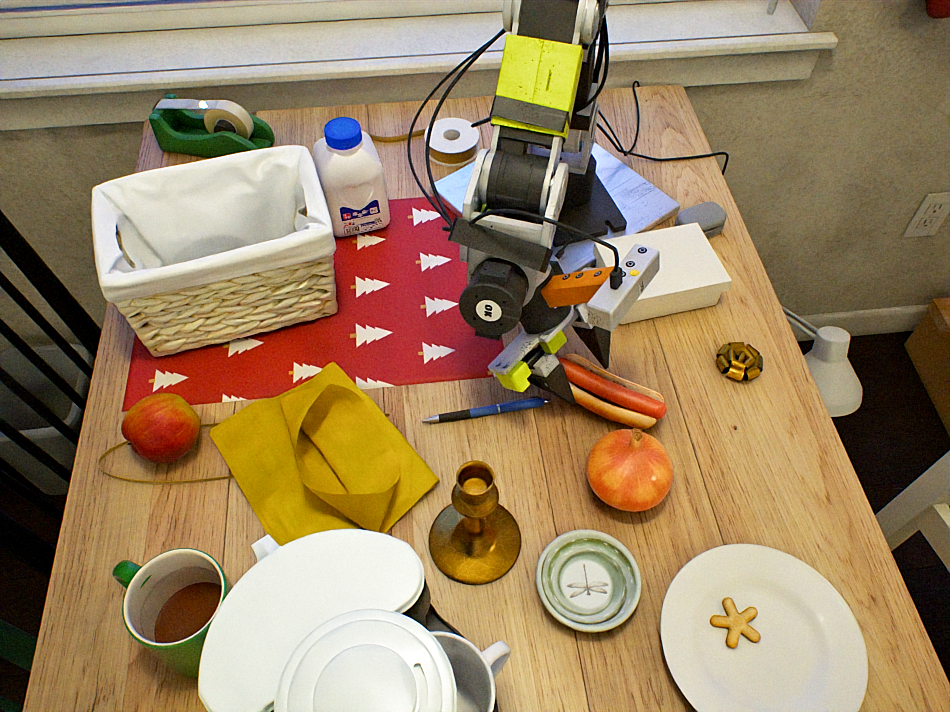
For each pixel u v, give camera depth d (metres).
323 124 1.149
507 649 0.592
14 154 1.221
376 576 0.489
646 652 0.712
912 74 1.308
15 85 1.112
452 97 1.222
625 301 0.695
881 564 0.764
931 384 1.775
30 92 1.115
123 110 1.171
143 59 1.153
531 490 0.806
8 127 1.171
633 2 1.253
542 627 0.724
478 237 0.703
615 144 1.072
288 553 0.496
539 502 0.798
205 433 0.841
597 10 0.674
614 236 1.003
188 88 1.155
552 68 0.688
